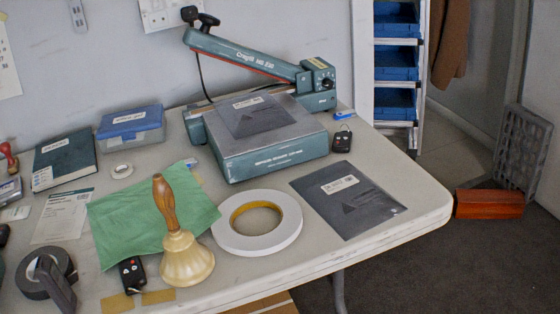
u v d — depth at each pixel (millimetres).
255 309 1294
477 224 1557
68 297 485
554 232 1438
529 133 1479
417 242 1525
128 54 936
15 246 615
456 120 2195
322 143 734
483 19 1775
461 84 2085
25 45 822
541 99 1443
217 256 576
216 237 591
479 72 1922
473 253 1432
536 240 1423
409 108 1691
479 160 1921
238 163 689
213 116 811
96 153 860
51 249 579
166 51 968
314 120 757
